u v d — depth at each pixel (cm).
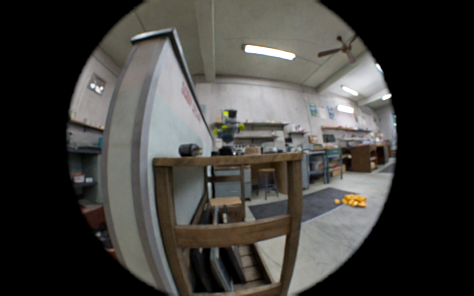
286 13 99.4
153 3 71.2
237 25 128.2
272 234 21.9
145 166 18.4
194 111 64.4
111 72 140.4
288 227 22.6
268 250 58.5
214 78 233.4
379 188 87.0
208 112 232.2
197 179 67.4
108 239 22.4
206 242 20.0
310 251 47.8
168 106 29.4
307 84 276.2
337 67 184.7
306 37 133.8
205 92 239.0
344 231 52.6
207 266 31.2
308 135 253.9
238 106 242.4
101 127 127.5
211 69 203.8
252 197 172.7
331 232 58.0
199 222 48.8
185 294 15.2
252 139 233.1
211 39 134.9
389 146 241.9
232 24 126.3
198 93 236.7
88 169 95.9
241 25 128.1
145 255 13.5
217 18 114.8
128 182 16.0
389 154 240.7
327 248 44.6
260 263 41.0
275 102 256.2
